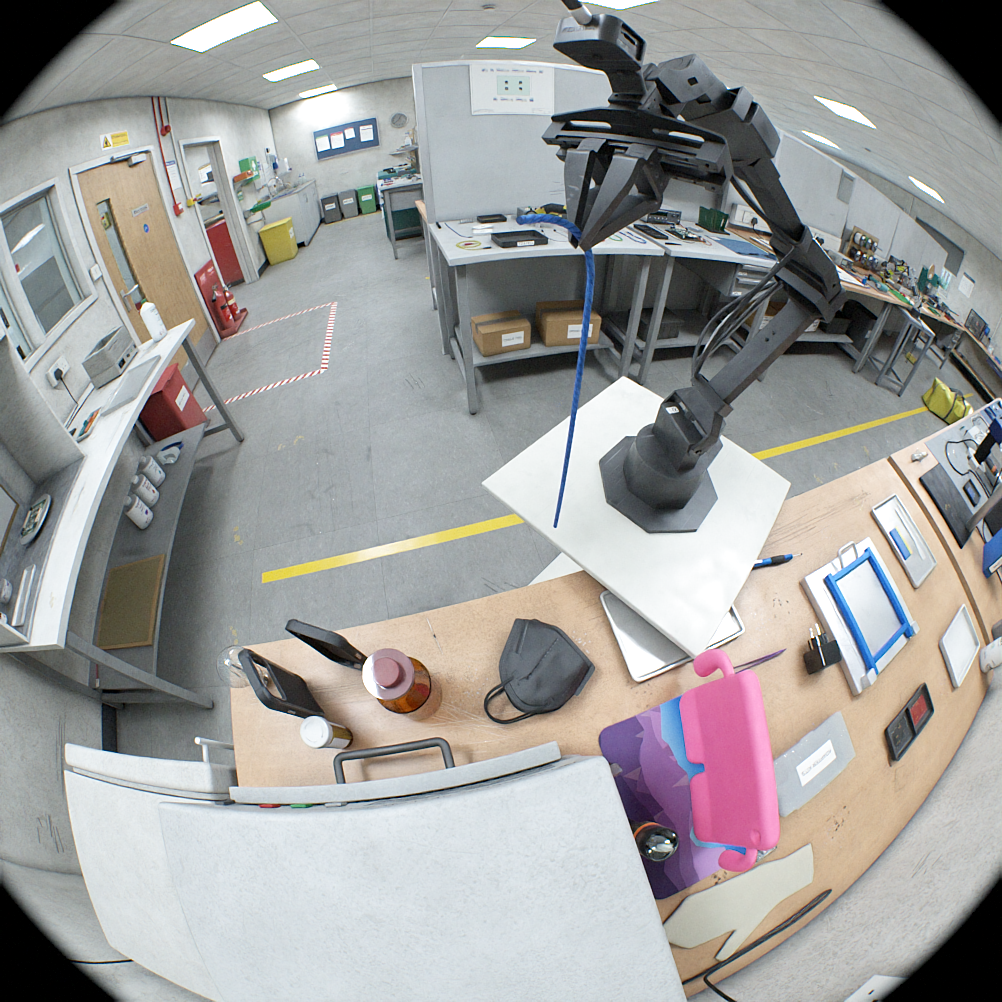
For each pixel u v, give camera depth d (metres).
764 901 0.241
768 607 0.530
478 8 1.251
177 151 1.559
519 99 1.202
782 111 2.563
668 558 0.553
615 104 0.169
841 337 2.306
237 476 1.812
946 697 0.339
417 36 1.814
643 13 1.049
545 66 1.053
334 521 1.626
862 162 2.886
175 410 1.746
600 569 0.548
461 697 0.483
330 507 1.672
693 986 0.170
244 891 0.154
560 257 2.005
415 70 0.981
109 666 0.660
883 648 0.420
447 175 1.486
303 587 1.438
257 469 1.834
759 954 0.177
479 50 2.560
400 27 1.494
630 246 1.399
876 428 1.979
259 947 0.118
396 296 2.966
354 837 0.203
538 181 1.604
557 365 2.252
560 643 0.473
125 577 1.179
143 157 1.130
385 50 2.103
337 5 0.807
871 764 0.330
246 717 0.447
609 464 0.653
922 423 2.071
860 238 1.817
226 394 2.291
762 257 1.551
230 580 1.449
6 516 0.568
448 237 1.473
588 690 0.482
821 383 2.258
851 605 0.490
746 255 1.520
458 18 1.447
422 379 2.203
